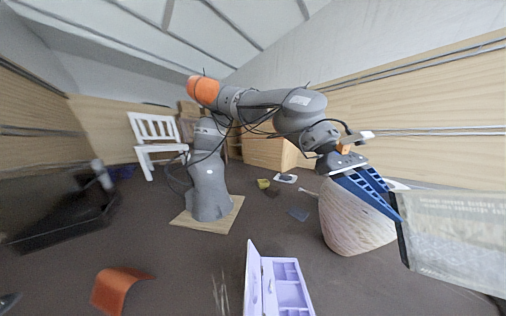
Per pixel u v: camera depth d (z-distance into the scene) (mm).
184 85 2463
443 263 144
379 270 343
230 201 619
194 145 488
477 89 636
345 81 983
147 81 2161
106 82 1927
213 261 369
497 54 581
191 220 534
